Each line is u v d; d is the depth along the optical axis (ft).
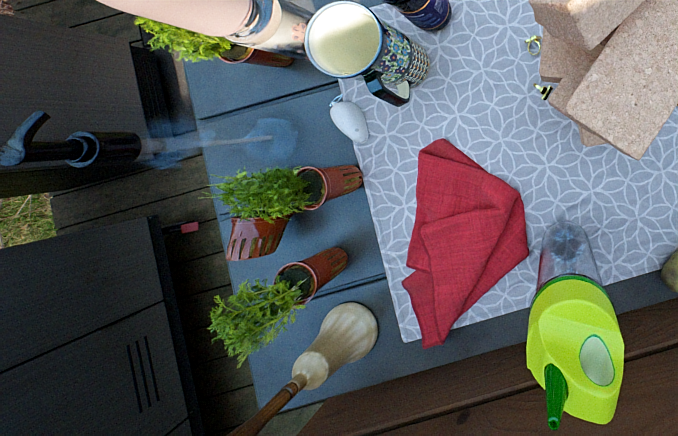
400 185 1.051
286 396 0.769
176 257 3.092
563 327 0.519
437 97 1.065
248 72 1.079
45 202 4.358
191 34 0.772
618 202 1.043
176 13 0.551
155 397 2.371
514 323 1.030
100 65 2.631
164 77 3.186
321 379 0.851
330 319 0.989
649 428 0.848
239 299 0.764
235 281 1.044
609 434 0.862
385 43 0.759
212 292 3.071
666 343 1.125
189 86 1.098
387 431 1.111
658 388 0.957
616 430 0.867
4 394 1.802
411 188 1.050
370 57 0.983
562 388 0.430
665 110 0.467
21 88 2.201
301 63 1.079
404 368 1.026
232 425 3.008
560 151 1.053
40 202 4.316
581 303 0.531
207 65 1.081
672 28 0.469
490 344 1.027
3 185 2.352
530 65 1.068
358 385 1.024
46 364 1.960
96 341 2.173
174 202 3.118
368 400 1.262
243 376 3.031
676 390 0.934
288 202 0.760
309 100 1.072
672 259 0.946
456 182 1.014
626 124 0.468
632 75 0.469
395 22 1.078
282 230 0.979
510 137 1.057
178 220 3.108
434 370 1.330
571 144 1.054
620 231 1.038
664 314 1.273
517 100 1.063
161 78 3.186
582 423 0.915
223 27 0.627
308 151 1.064
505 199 0.947
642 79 0.469
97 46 2.645
